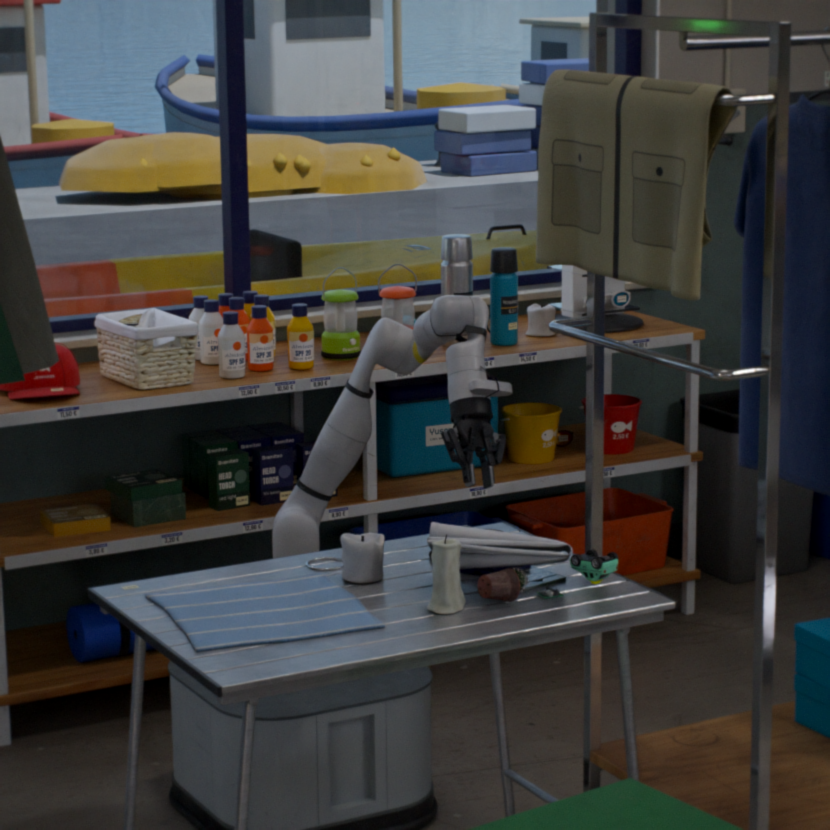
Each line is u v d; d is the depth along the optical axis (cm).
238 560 541.3
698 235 337.2
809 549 611.8
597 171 360.9
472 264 520.7
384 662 320.5
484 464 384.9
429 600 347.0
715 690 502.9
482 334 387.9
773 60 335.0
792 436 392.2
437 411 526.3
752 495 579.2
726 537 582.3
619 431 544.9
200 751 423.0
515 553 345.4
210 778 419.9
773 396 346.3
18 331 301.0
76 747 472.4
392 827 422.4
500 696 391.4
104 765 462.0
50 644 504.3
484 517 550.0
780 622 551.3
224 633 330.1
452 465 531.1
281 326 531.5
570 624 335.5
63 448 513.1
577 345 524.6
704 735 415.5
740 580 583.9
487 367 513.0
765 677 356.9
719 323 598.8
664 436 597.3
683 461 546.4
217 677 312.1
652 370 591.0
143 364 477.1
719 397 598.7
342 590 350.8
